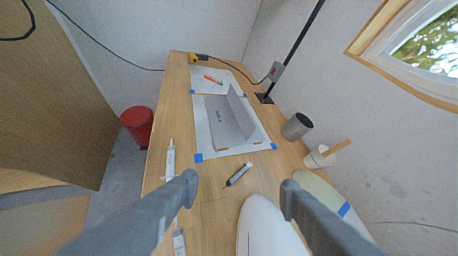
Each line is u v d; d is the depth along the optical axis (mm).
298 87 488
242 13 697
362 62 277
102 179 784
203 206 226
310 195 121
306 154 420
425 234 178
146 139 978
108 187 767
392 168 226
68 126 540
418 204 184
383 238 227
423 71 224
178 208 112
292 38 493
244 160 327
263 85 720
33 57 372
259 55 738
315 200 108
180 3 579
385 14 229
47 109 428
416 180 187
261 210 210
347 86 320
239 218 226
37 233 495
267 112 535
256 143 368
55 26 441
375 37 284
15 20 335
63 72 503
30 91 365
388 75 228
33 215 527
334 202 238
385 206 232
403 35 246
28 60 358
